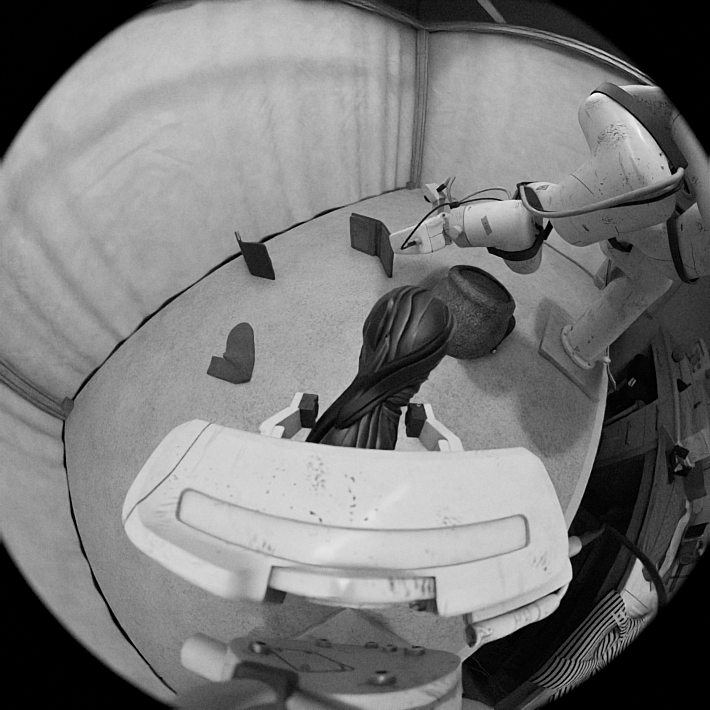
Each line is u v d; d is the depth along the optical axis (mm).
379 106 536
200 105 242
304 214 716
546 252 639
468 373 373
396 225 691
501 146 548
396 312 141
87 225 222
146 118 170
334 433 131
